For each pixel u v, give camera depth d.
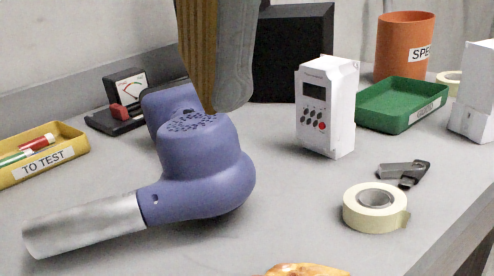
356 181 0.419
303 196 0.406
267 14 0.552
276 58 0.566
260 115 0.578
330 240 0.349
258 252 0.346
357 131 0.509
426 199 0.383
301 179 0.432
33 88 0.589
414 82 0.567
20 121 0.594
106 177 0.476
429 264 0.351
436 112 0.532
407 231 0.349
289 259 0.335
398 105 0.551
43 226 0.327
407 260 0.321
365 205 0.353
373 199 0.374
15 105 0.581
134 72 0.601
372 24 1.139
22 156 0.510
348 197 0.363
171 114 0.474
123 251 0.364
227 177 0.335
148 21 0.690
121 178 0.471
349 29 1.076
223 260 0.342
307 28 0.528
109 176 0.477
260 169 0.457
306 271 0.310
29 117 0.601
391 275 0.310
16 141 0.543
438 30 1.429
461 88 0.459
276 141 0.508
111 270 0.345
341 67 0.406
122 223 0.334
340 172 0.436
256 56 0.573
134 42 0.688
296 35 0.538
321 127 0.433
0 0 0.536
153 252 0.359
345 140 0.452
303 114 0.448
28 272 0.353
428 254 0.336
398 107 0.546
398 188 0.402
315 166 0.450
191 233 0.375
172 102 0.476
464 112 0.462
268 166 0.460
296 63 0.562
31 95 0.590
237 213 0.394
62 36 0.607
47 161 0.498
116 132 0.562
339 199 0.396
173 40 0.732
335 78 0.399
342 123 0.435
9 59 0.571
